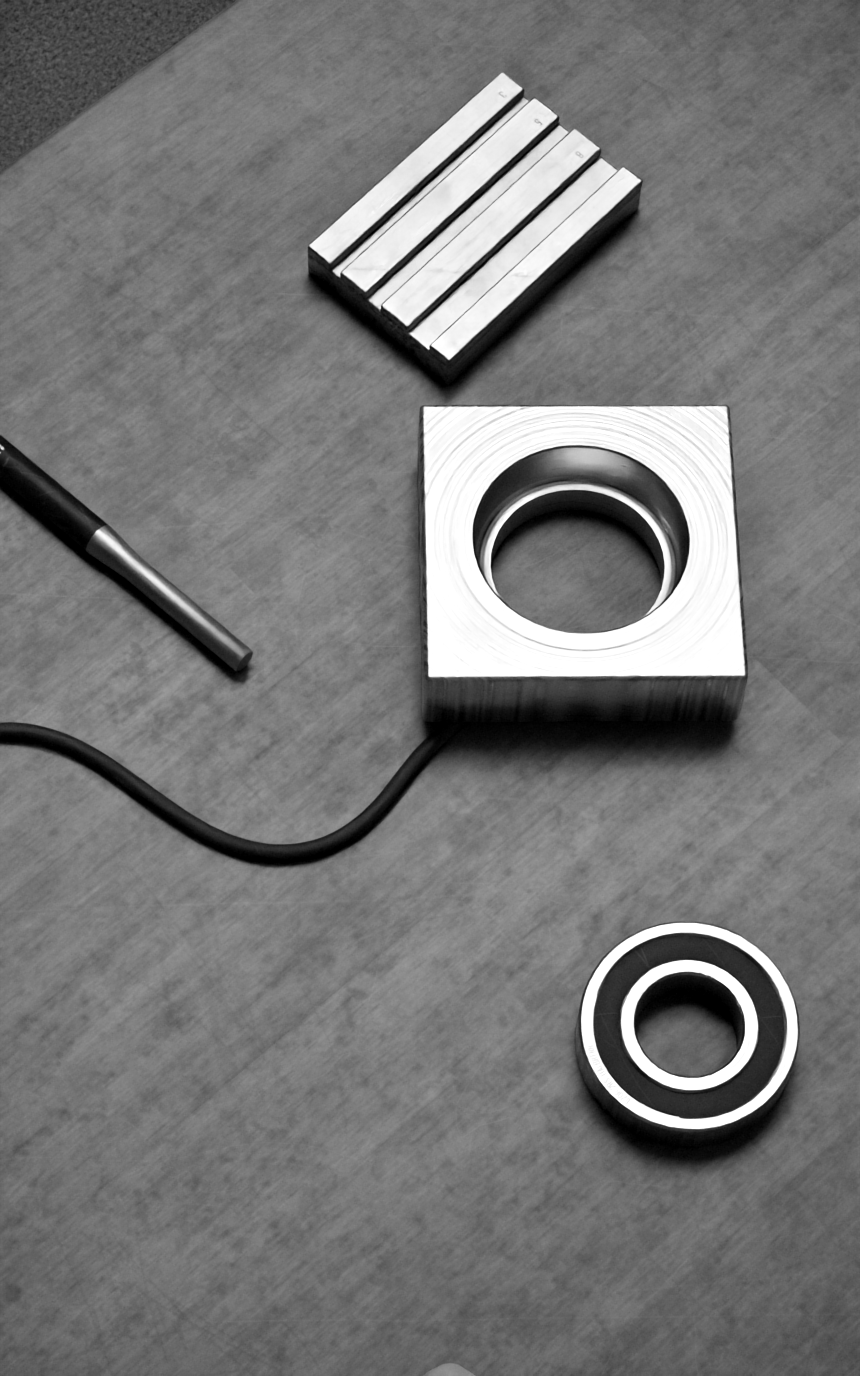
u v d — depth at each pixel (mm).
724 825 983
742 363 1046
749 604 1012
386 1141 942
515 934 968
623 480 1011
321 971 962
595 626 1008
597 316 1052
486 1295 924
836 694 1001
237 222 1064
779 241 1065
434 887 973
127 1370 914
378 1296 923
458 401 1039
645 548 1019
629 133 1080
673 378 1044
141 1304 921
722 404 1040
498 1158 940
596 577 1015
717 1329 921
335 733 992
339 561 1016
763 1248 931
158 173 1071
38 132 2140
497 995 960
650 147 1078
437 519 988
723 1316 923
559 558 1017
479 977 962
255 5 1098
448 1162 939
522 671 966
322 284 1055
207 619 997
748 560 1018
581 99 1085
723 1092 933
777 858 979
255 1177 937
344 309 1052
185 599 999
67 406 1036
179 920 967
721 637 972
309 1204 934
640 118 1083
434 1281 925
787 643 1007
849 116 1085
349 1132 942
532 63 1091
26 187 1068
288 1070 950
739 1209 935
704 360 1047
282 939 966
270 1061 951
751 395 1042
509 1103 947
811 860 979
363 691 998
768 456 1033
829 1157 942
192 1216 932
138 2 2183
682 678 966
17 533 1017
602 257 1061
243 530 1019
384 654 1003
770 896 974
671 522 1004
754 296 1056
